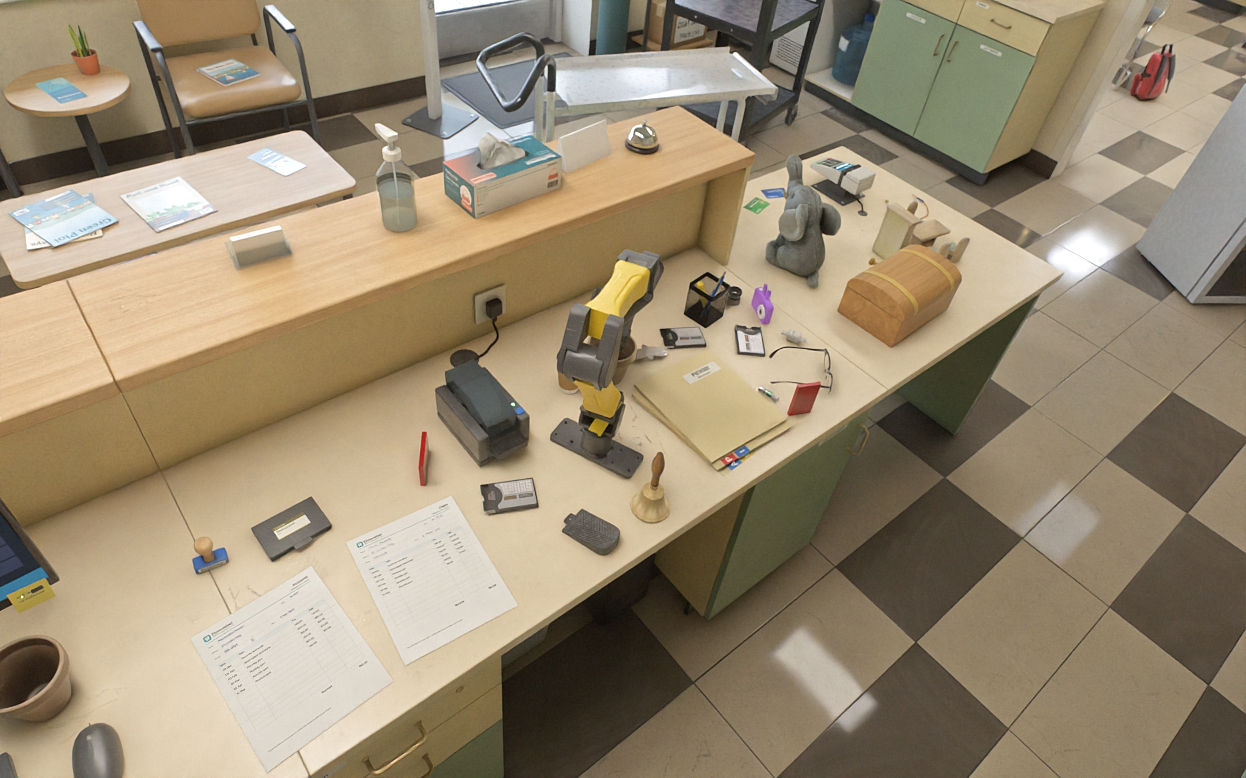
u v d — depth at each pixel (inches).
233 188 108.28
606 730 77.24
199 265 55.53
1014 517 102.25
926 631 88.91
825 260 88.29
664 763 75.59
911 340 79.54
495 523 58.54
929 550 97.03
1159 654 89.89
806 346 77.11
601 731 77.12
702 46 206.62
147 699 47.00
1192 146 193.52
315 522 56.27
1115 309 139.06
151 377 48.54
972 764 78.62
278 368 60.31
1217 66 238.35
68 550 53.37
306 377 62.64
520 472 62.22
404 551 55.99
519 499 59.82
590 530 58.17
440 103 161.30
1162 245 147.96
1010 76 151.10
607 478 62.71
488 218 63.53
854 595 91.27
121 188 105.52
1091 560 98.54
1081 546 99.97
